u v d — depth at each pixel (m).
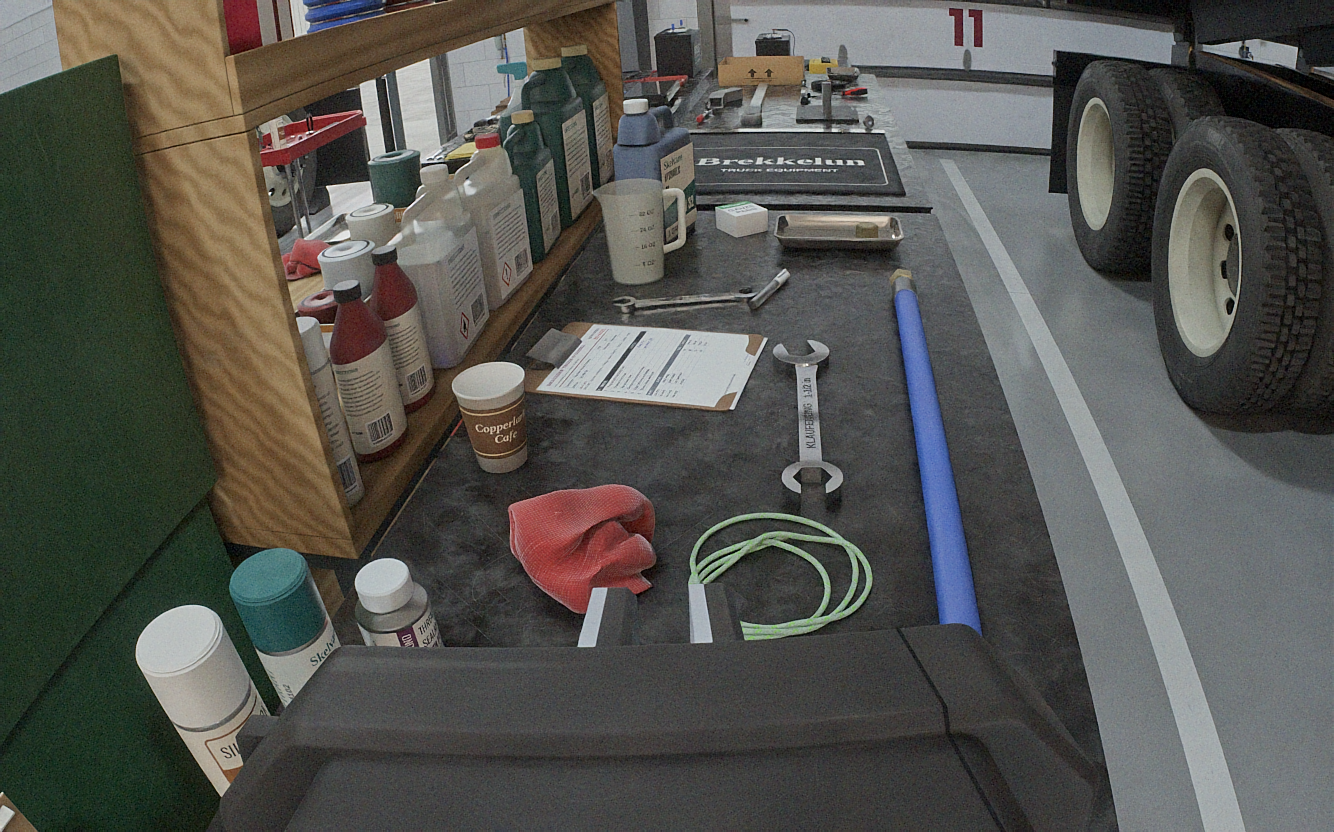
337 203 5.991
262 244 0.782
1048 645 0.700
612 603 0.166
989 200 4.909
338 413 0.981
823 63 4.139
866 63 5.850
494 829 0.079
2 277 0.571
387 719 0.095
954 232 4.401
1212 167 2.355
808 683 0.102
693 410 1.110
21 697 0.588
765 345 1.259
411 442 1.149
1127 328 3.288
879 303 1.367
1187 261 2.779
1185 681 1.676
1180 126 3.199
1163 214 2.820
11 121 0.550
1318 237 1.986
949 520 0.813
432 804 0.083
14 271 0.585
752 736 0.092
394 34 0.993
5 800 0.295
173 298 0.834
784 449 1.016
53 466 0.652
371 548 1.067
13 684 0.580
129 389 0.762
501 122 1.805
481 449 0.996
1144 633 1.834
